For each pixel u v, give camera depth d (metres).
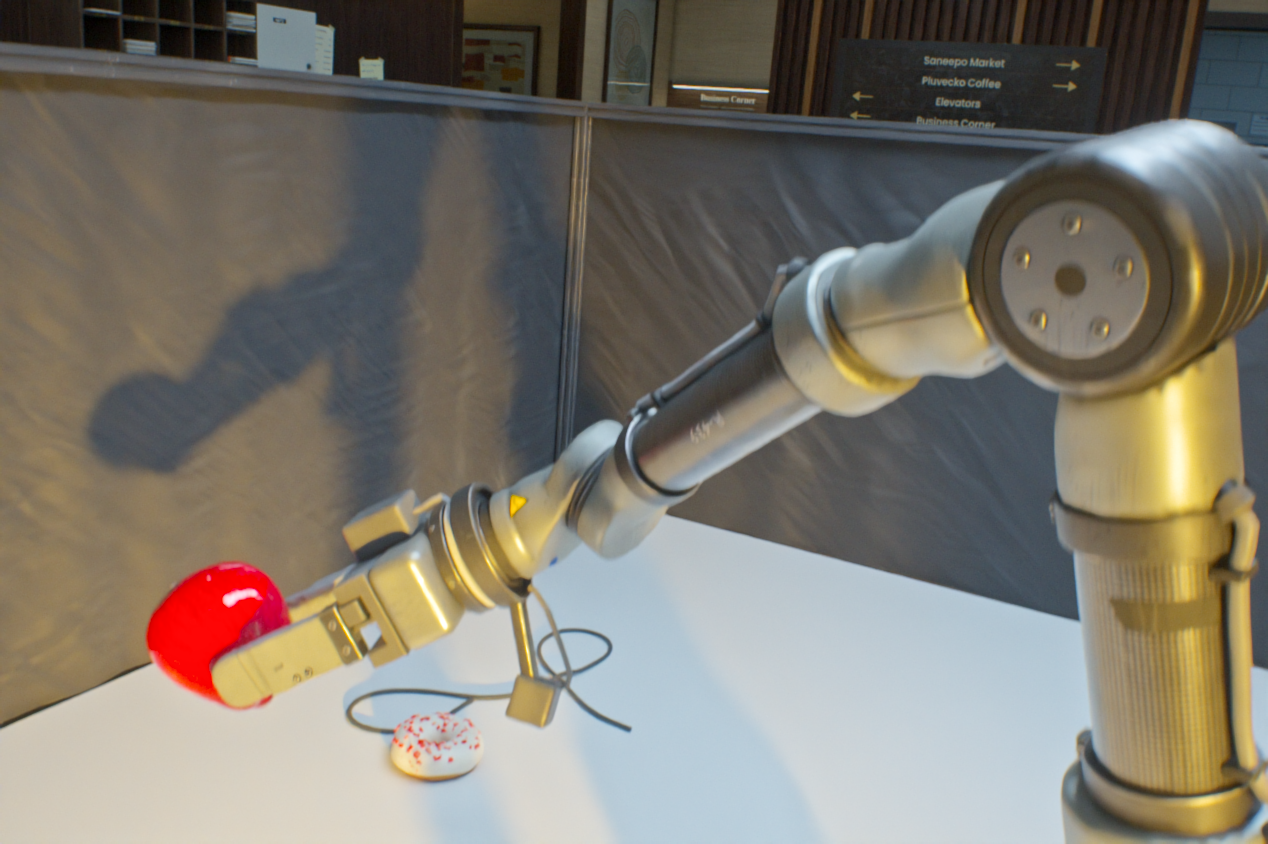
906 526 1.533
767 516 1.627
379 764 1.011
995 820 0.998
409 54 5.331
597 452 0.583
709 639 1.305
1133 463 0.347
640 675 1.207
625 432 0.555
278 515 1.275
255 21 4.185
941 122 4.527
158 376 1.103
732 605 1.403
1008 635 1.381
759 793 1.011
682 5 7.492
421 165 1.375
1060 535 0.380
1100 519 0.363
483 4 7.099
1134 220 0.317
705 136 1.567
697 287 1.617
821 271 0.436
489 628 1.290
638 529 0.606
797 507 1.605
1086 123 4.273
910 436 1.505
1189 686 0.363
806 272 0.440
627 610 1.365
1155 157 0.321
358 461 1.380
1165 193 0.311
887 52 4.578
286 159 1.188
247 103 1.134
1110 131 4.252
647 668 1.224
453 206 1.443
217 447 1.188
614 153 1.646
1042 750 1.121
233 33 4.168
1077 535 0.368
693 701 1.162
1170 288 0.315
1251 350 1.286
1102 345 0.333
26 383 0.989
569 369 1.724
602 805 0.975
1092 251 0.328
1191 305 0.313
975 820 0.996
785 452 1.594
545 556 0.599
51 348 1.001
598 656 1.242
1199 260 0.309
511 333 1.611
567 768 1.026
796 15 4.765
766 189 1.540
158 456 1.120
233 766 0.992
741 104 7.405
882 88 4.614
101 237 1.022
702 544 1.601
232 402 1.191
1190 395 0.338
